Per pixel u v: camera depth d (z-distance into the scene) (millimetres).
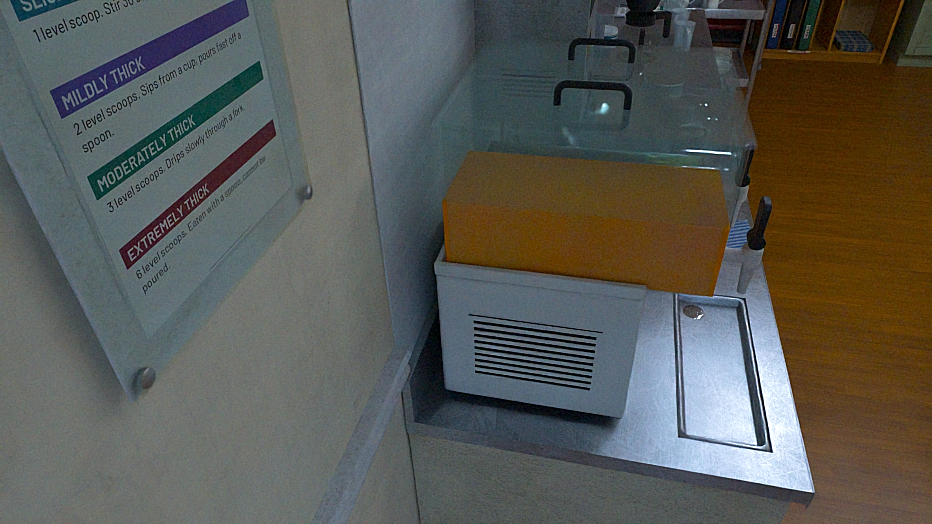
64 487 363
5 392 319
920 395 2189
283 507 642
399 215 884
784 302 2609
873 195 3262
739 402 1067
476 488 1108
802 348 2392
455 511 1167
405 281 947
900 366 2301
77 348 361
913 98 4242
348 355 768
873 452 2009
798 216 3127
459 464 1079
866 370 2291
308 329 651
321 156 635
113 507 404
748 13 2978
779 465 948
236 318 518
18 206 314
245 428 551
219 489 522
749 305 1243
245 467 559
